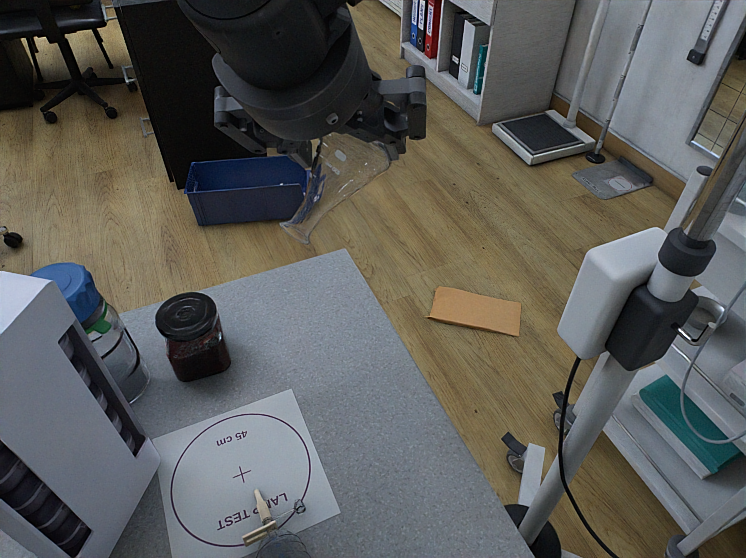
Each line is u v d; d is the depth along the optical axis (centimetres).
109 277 187.9
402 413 49.8
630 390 134.3
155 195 222.3
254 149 38.4
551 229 210.4
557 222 213.6
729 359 104.5
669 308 55.8
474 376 160.6
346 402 50.5
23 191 222.9
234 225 209.2
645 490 136.6
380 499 44.1
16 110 271.5
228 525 42.4
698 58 196.7
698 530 108.0
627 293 58.3
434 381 159.1
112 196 221.4
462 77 274.9
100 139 252.9
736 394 96.2
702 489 116.6
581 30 246.4
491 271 193.0
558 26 247.8
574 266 195.5
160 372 52.6
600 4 217.9
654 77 218.5
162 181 229.5
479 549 41.4
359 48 27.7
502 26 234.9
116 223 209.0
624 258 58.1
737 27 183.3
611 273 56.9
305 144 41.7
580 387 158.4
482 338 171.0
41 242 200.5
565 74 263.7
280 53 23.3
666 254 53.4
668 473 119.0
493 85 254.3
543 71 261.7
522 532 106.2
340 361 53.9
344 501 43.9
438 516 43.2
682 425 118.4
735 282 87.9
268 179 219.9
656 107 221.8
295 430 48.4
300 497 44.1
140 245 200.1
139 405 50.0
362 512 43.3
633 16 219.3
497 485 136.9
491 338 171.0
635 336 59.6
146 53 186.0
